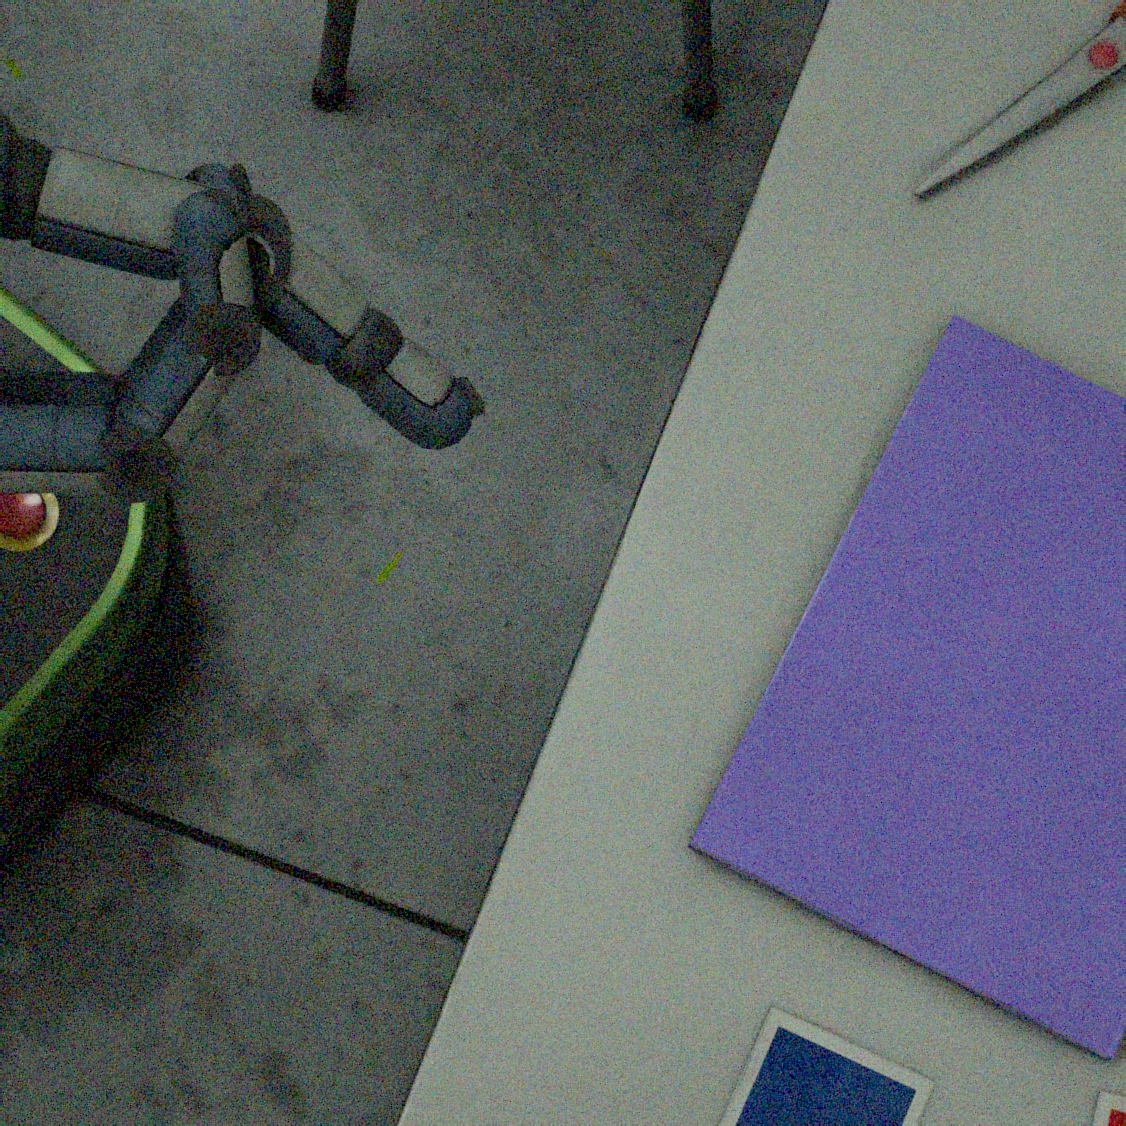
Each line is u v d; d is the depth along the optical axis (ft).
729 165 6.714
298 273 1.934
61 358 5.651
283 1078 6.150
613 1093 3.252
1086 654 3.366
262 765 6.317
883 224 3.527
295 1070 6.155
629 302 6.619
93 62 6.717
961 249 3.523
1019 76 3.584
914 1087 3.259
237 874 6.255
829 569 3.381
